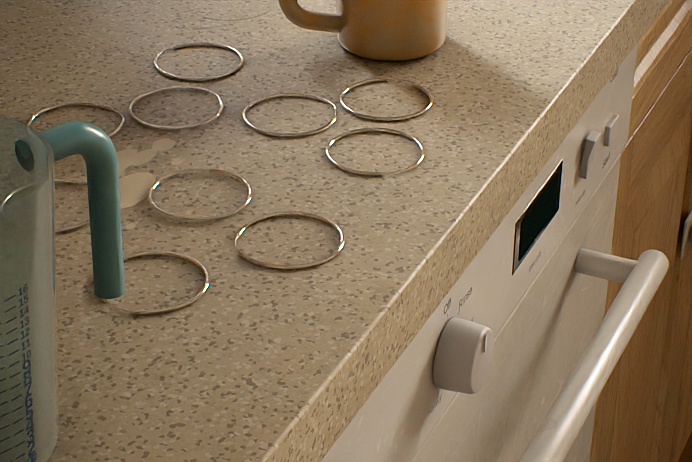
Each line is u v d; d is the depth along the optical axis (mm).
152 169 817
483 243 822
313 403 648
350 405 689
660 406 1713
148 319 697
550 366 1128
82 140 603
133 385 655
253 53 942
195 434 627
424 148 838
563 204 1043
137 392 651
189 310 703
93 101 885
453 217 775
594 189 1115
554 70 923
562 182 1027
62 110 876
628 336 1048
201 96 891
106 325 693
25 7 1002
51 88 900
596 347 1022
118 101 886
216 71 920
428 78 913
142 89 899
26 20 984
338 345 680
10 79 910
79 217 774
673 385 1736
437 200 790
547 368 1121
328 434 672
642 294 1081
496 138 848
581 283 1161
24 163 596
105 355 673
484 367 868
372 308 705
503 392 1022
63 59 934
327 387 659
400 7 910
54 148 595
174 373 662
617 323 1046
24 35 964
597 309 1232
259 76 914
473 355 846
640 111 1272
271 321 696
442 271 768
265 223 770
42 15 991
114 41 957
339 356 673
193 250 748
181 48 948
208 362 669
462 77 914
